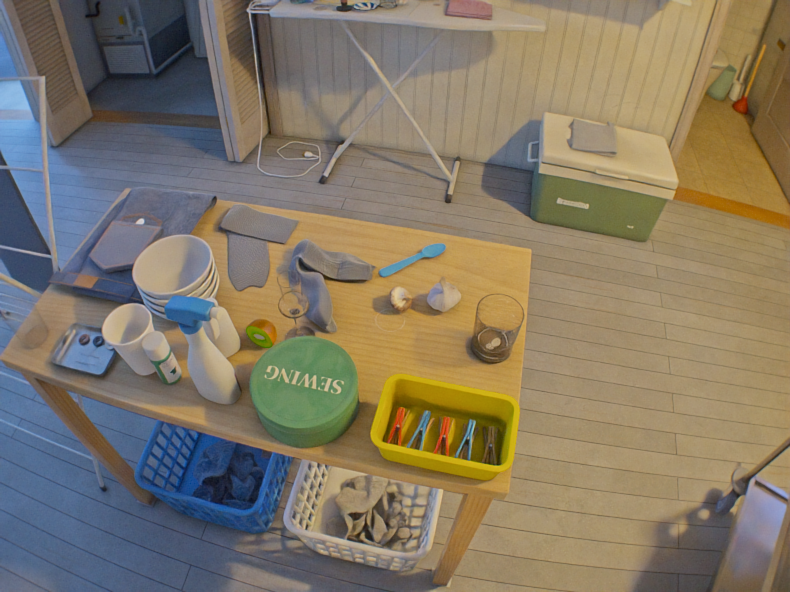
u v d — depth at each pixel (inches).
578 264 88.58
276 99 105.51
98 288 39.62
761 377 73.32
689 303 83.32
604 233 93.35
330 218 46.99
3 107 129.47
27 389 69.58
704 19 73.68
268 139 111.70
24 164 108.39
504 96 95.24
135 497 58.80
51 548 54.72
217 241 44.92
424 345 38.23
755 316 81.65
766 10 119.35
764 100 117.16
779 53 115.82
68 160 108.45
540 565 56.55
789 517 39.18
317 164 105.37
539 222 95.26
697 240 93.95
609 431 68.06
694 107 85.82
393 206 97.23
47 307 39.70
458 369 36.94
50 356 36.54
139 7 118.17
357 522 57.76
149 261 37.65
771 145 113.57
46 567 53.04
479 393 32.52
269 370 33.28
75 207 97.15
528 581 55.33
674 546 57.02
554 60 87.51
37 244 58.72
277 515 60.27
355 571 56.19
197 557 56.20
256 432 33.43
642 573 55.10
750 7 120.40
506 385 36.13
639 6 75.83
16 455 62.48
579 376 73.88
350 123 107.12
